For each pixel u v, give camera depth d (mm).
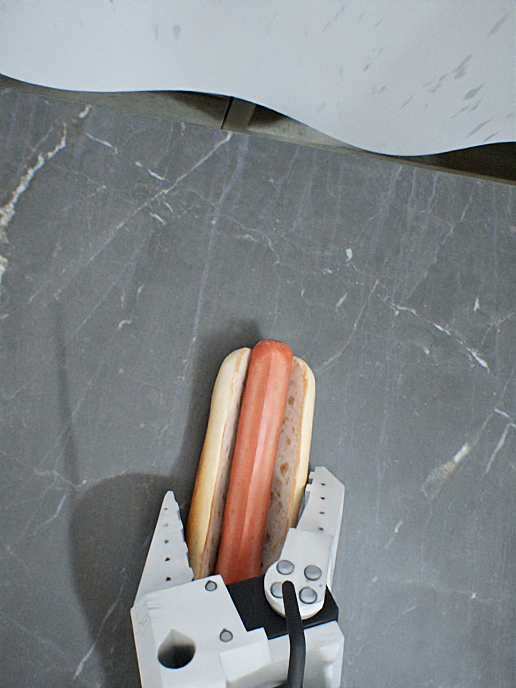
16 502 267
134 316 283
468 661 308
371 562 300
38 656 265
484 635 311
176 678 179
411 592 304
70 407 274
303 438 265
